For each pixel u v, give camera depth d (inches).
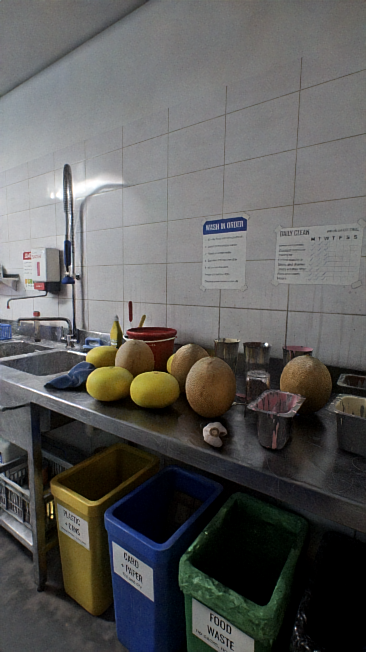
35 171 81.56
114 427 34.93
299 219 46.07
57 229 78.60
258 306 50.88
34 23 62.40
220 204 52.96
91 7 58.60
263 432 29.07
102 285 71.23
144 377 37.71
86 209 71.87
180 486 53.37
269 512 43.61
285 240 47.42
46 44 67.88
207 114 52.73
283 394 33.27
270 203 48.23
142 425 33.78
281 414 27.49
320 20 42.10
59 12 59.78
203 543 37.66
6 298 96.03
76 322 77.80
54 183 77.57
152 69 58.10
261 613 29.28
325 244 44.34
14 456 66.49
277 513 43.00
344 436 28.70
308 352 41.18
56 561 56.90
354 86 40.67
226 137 51.22
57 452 79.54
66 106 72.45
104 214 68.74
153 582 37.69
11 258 92.22
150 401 36.32
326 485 23.93
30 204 84.21
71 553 48.26
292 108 45.16
